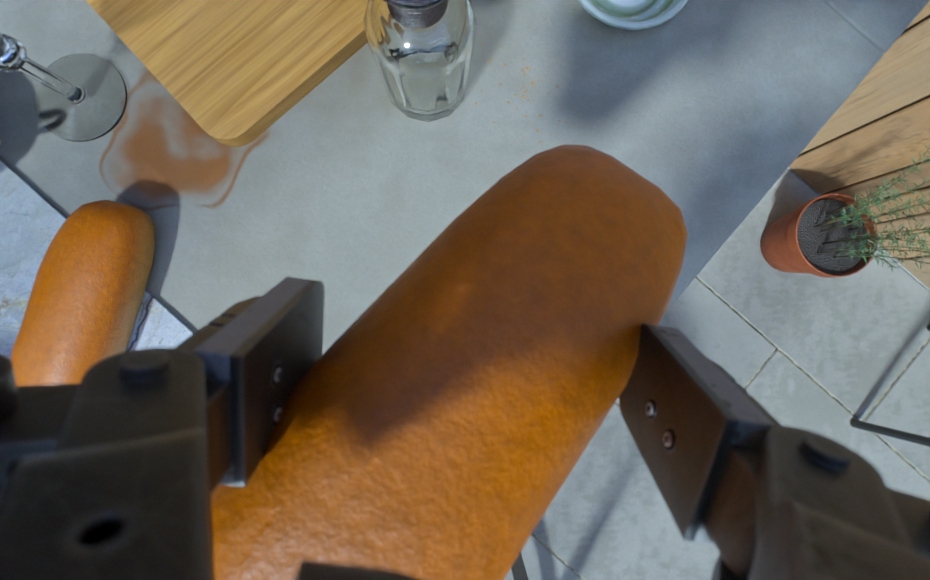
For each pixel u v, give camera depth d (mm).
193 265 345
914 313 1283
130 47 336
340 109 354
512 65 360
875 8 371
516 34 361
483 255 96
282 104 342
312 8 342
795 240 1112
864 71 368
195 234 346
